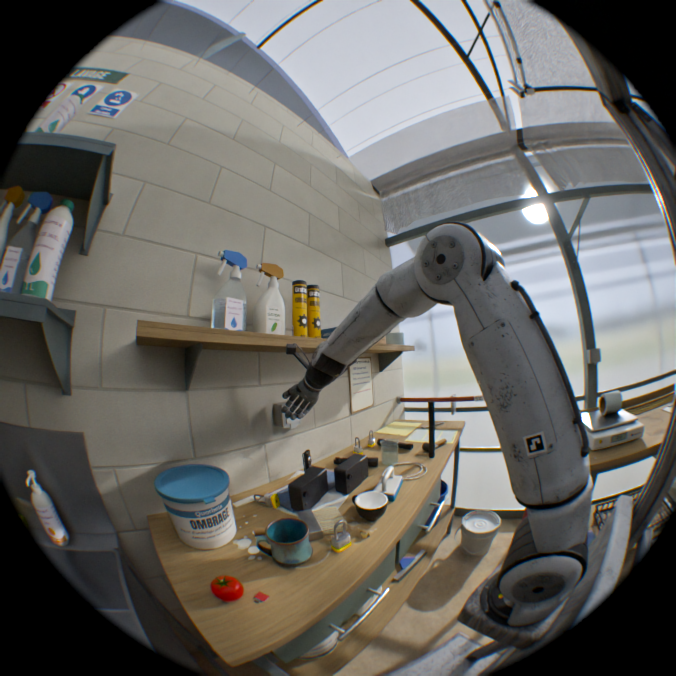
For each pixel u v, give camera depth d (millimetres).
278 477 685
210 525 284
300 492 471
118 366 362
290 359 839
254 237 769
